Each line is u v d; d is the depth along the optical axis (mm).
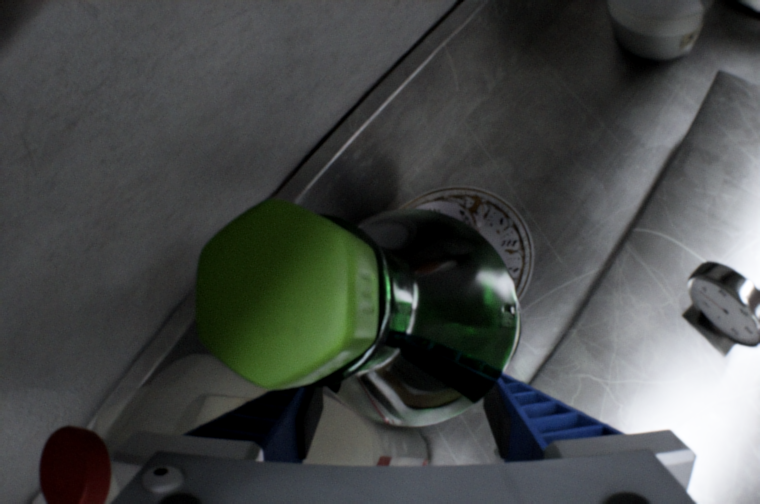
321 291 63
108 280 332
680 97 407
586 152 420
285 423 109
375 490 61
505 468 65
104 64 252
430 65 404
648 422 260
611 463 64
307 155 411
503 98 479
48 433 351
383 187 451
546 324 371
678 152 324
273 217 67
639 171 394
